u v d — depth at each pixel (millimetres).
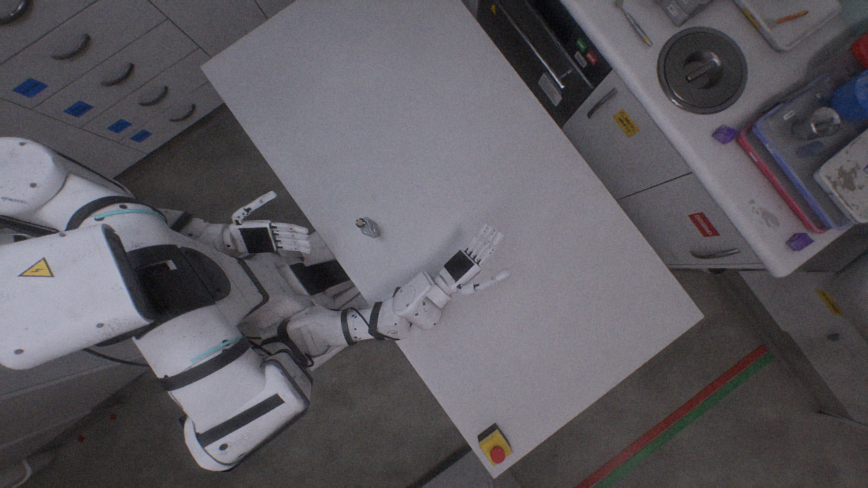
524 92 868
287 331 643
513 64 1130
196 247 461
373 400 1551
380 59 873
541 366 826
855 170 635
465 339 829
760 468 1535
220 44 1260
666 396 1554
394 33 877
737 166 719
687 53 730
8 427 1023
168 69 1220
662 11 740
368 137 860
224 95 866
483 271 840
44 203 358
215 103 1477
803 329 1117
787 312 1131
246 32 1283
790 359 1518
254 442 403
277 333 632
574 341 829
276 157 856
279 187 1611
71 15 922
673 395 1554
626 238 845
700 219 831
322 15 880
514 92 868
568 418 818
